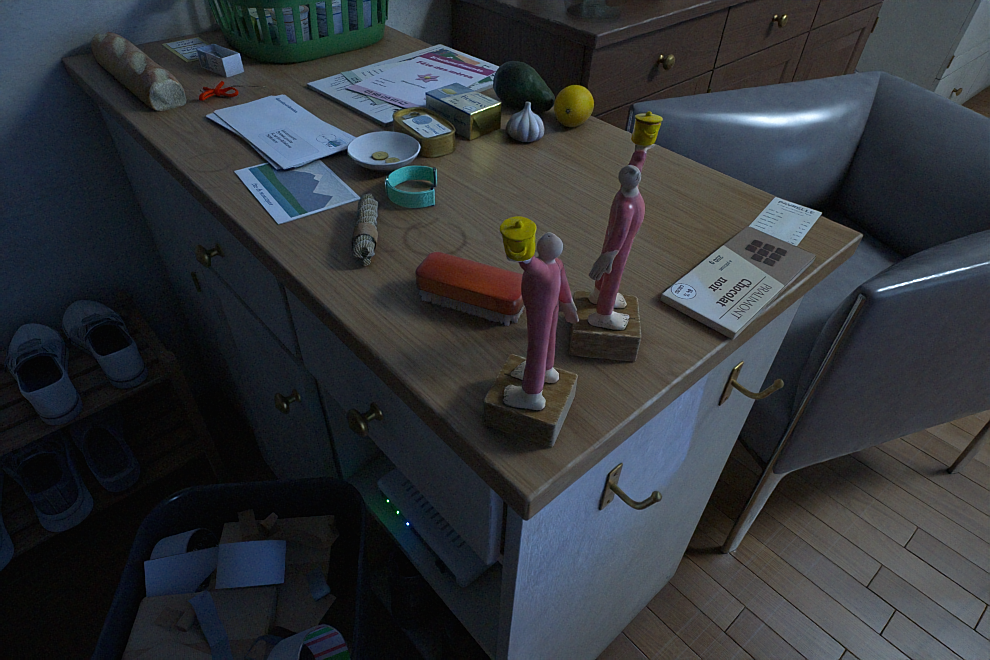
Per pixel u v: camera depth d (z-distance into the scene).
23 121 1.083
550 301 0.424
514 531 0.563
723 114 1.349
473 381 0.543
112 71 0.989
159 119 0.908
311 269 0.655
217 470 1.403
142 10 1.115
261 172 0.801
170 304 1.444
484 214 0.745
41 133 1.109
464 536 0.616
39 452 1.210
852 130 1.426
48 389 1.048
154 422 1.405
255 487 0.868
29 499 1.258
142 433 1.381
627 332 0.552
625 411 0.522
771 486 1.190
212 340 1.338
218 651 0.718
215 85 1.007
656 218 0.748
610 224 0.503
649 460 0.715
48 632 1.195
